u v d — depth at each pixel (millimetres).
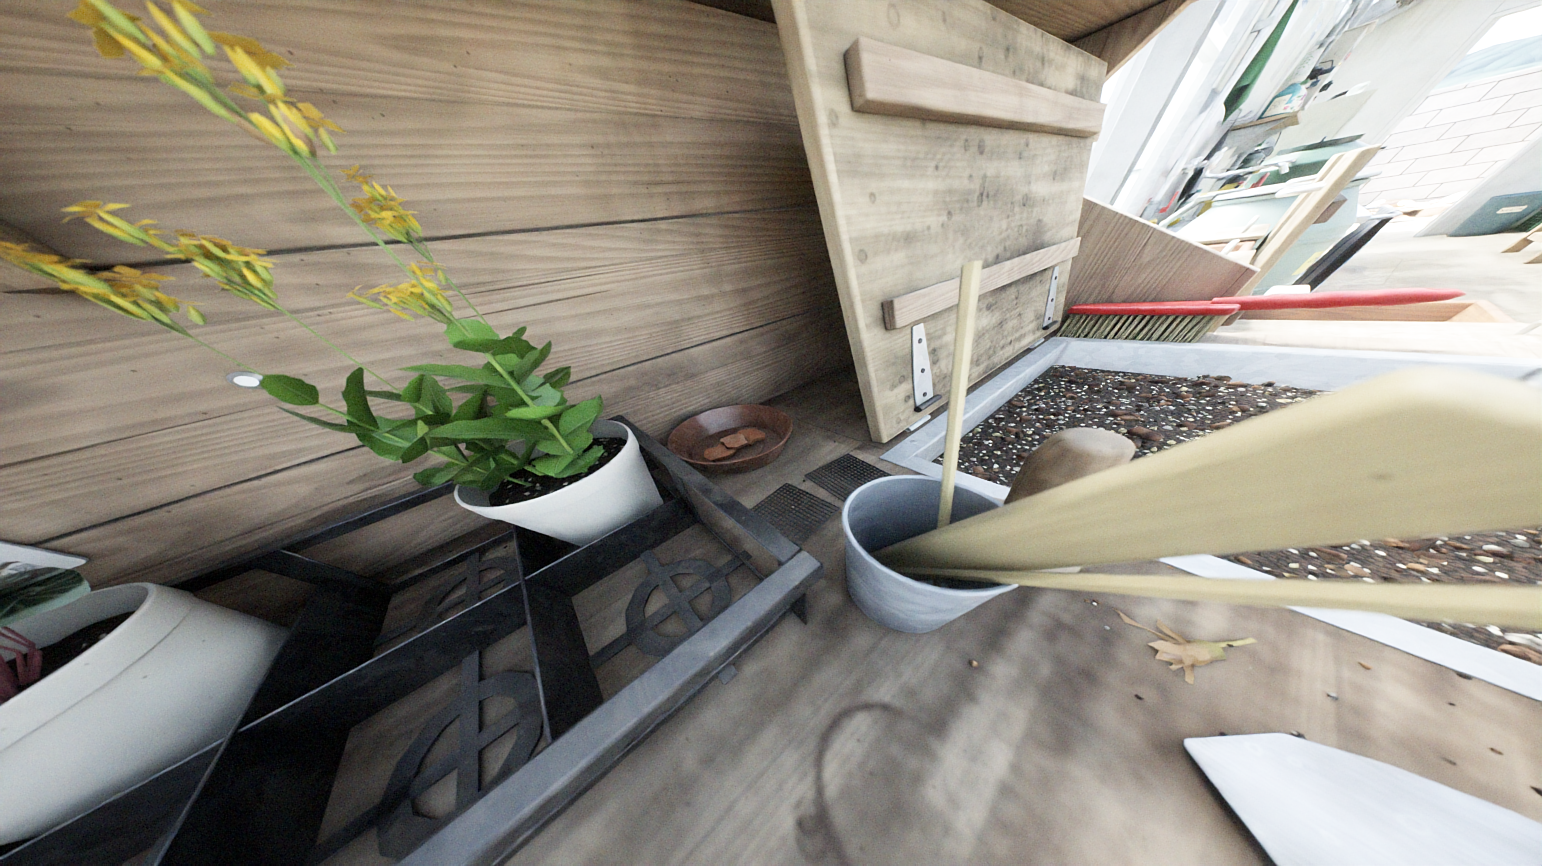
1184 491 53
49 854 117
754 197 295
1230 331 672
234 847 115
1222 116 1326
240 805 122
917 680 147
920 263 239
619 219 241
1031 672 143
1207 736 118
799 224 339
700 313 323
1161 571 172
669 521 237
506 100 180
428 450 164
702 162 254
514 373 159
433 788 140
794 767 128
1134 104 979
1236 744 110
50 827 124
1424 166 4015
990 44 214
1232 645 139
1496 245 2525
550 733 116
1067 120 287
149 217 138
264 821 124
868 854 107
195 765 131
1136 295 444
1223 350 380
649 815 123
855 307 214
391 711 171
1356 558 198
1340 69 2915
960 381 119
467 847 72
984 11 202
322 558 239
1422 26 2621
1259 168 1233
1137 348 431
